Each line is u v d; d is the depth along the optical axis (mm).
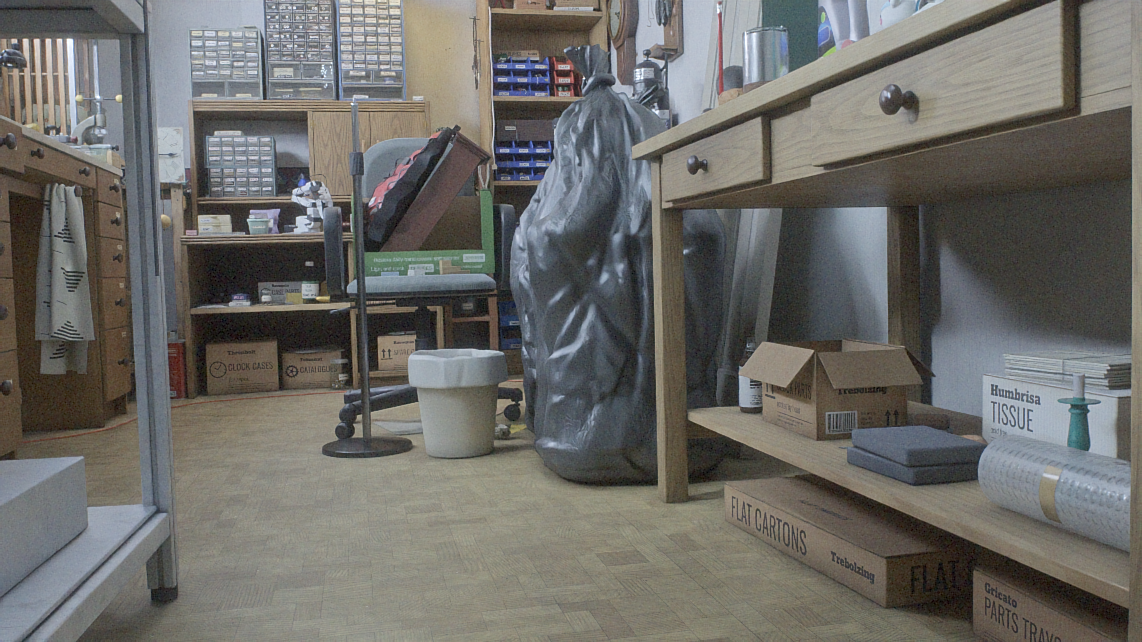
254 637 1300
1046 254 1740
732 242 2624
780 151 1403
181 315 4110
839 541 1449
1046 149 1060
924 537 1428
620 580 1502
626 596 1428
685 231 2120
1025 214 1791
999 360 1882
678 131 1730
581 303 2151
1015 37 870
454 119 4764
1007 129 912
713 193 1671
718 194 1648
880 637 1240
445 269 2949
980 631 1224
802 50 1576
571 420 2142
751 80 1465
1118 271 1574
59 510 1215
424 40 4714
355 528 1856
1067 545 985
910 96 1033
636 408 2134
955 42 958
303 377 4234
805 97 1320
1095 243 1621
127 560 1223
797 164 1351
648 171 2172
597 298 2153
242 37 4385
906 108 1042
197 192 4264
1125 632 1000
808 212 2657
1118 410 1218
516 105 4621
